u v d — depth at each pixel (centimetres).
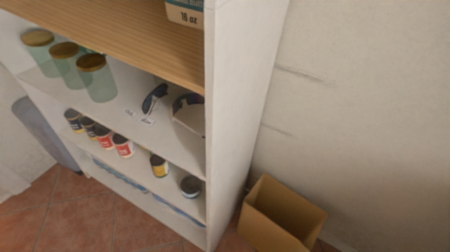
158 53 52.6
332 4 61.6
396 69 63.6
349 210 108.6
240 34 44.2
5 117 126.1
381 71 65.7
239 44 45.7
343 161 92.4
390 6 56.4
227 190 94.8
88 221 137.5
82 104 87.4
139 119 83.2
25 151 141.3
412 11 55.4
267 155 113.8
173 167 110.9
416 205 88.5
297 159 104.9
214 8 33.0
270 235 109.4
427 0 53.6
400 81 64.9
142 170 109.4
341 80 72.8
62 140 126.8
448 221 86.8
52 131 123.2
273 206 129.4
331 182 103.1
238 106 61.9
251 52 54.0
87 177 155.2
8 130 129.6
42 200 145.2
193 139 78.2
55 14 62.9
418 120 69.2
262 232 113.1
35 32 90.4
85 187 151.0
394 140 76.4
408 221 95.2
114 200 145.9
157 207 134.7
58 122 120.6
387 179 87.3
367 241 116.1
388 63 63.6
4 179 137.5
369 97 71.8
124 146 106.9
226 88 48.9
